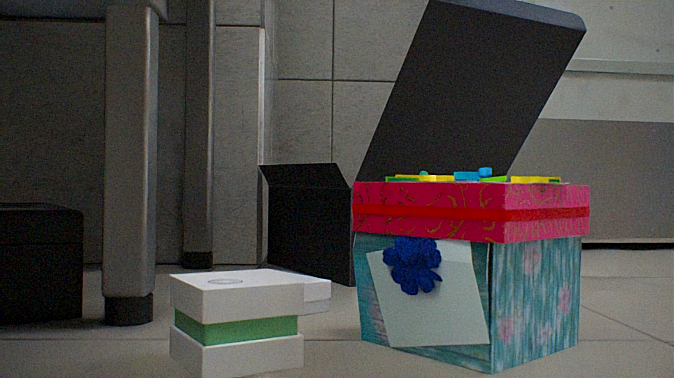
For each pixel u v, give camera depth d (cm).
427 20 54.3
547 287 38.7
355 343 41.1
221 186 79.1
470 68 59.8
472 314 35.2
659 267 83.6
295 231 73.9
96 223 78.4
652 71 107.0
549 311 38.9
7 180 77.8
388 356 38.1
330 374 34.3
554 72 65.1
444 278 36.4
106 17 45.0
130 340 41.0
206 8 75.0
